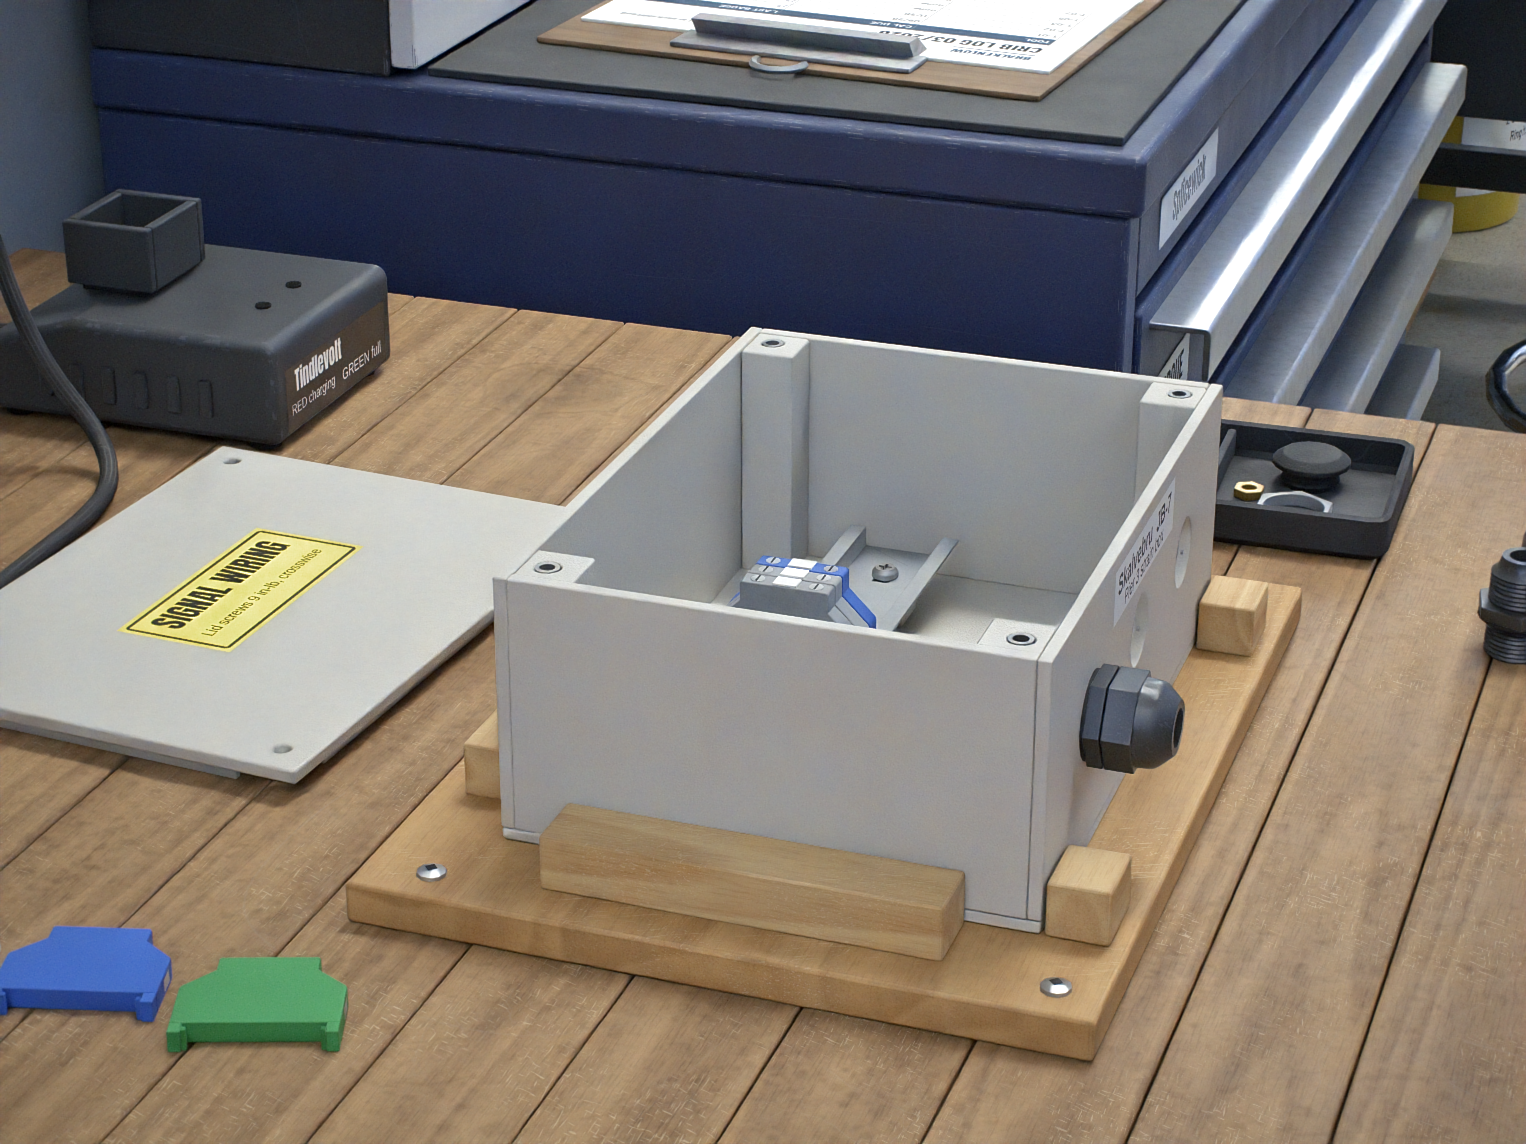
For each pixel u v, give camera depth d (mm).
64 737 940
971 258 1289
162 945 836
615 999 814
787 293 1323
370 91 1346
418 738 943
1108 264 1271
